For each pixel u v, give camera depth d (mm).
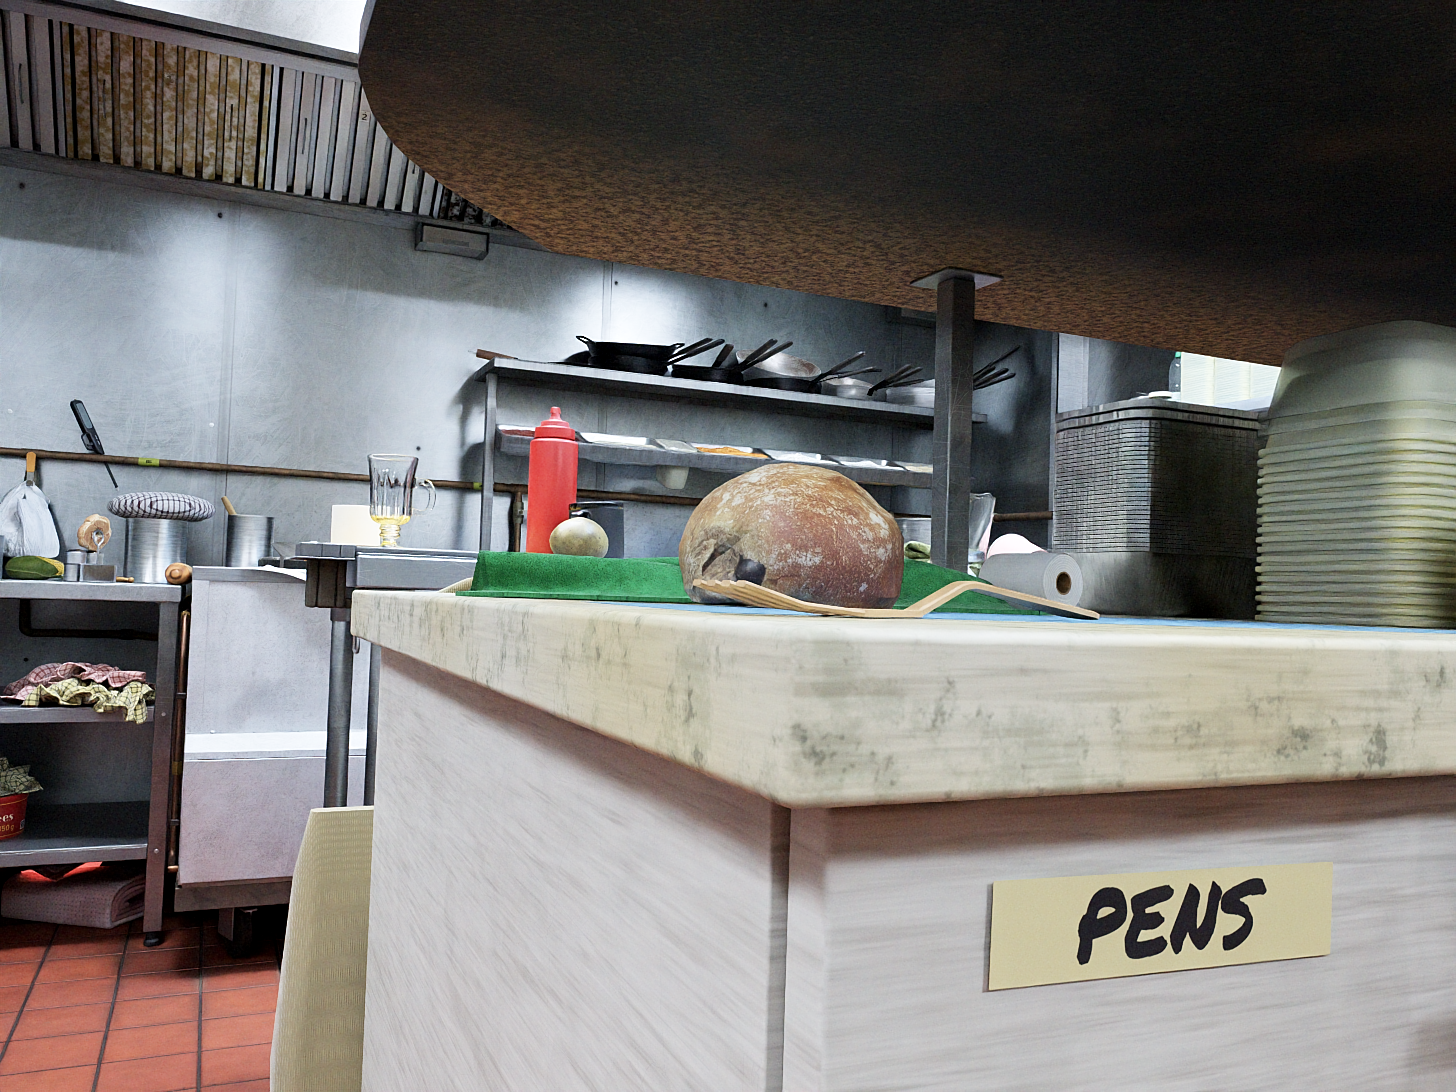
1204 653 249
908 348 4318
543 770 425
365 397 3496
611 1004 345
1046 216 845
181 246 3292
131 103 3045
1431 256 908
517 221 897
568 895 389
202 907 2427
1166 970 274
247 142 3196
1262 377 3000
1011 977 255
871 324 4253
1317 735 263
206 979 2449
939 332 1014
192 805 2405
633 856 333
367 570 1418
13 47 2881
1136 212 830
